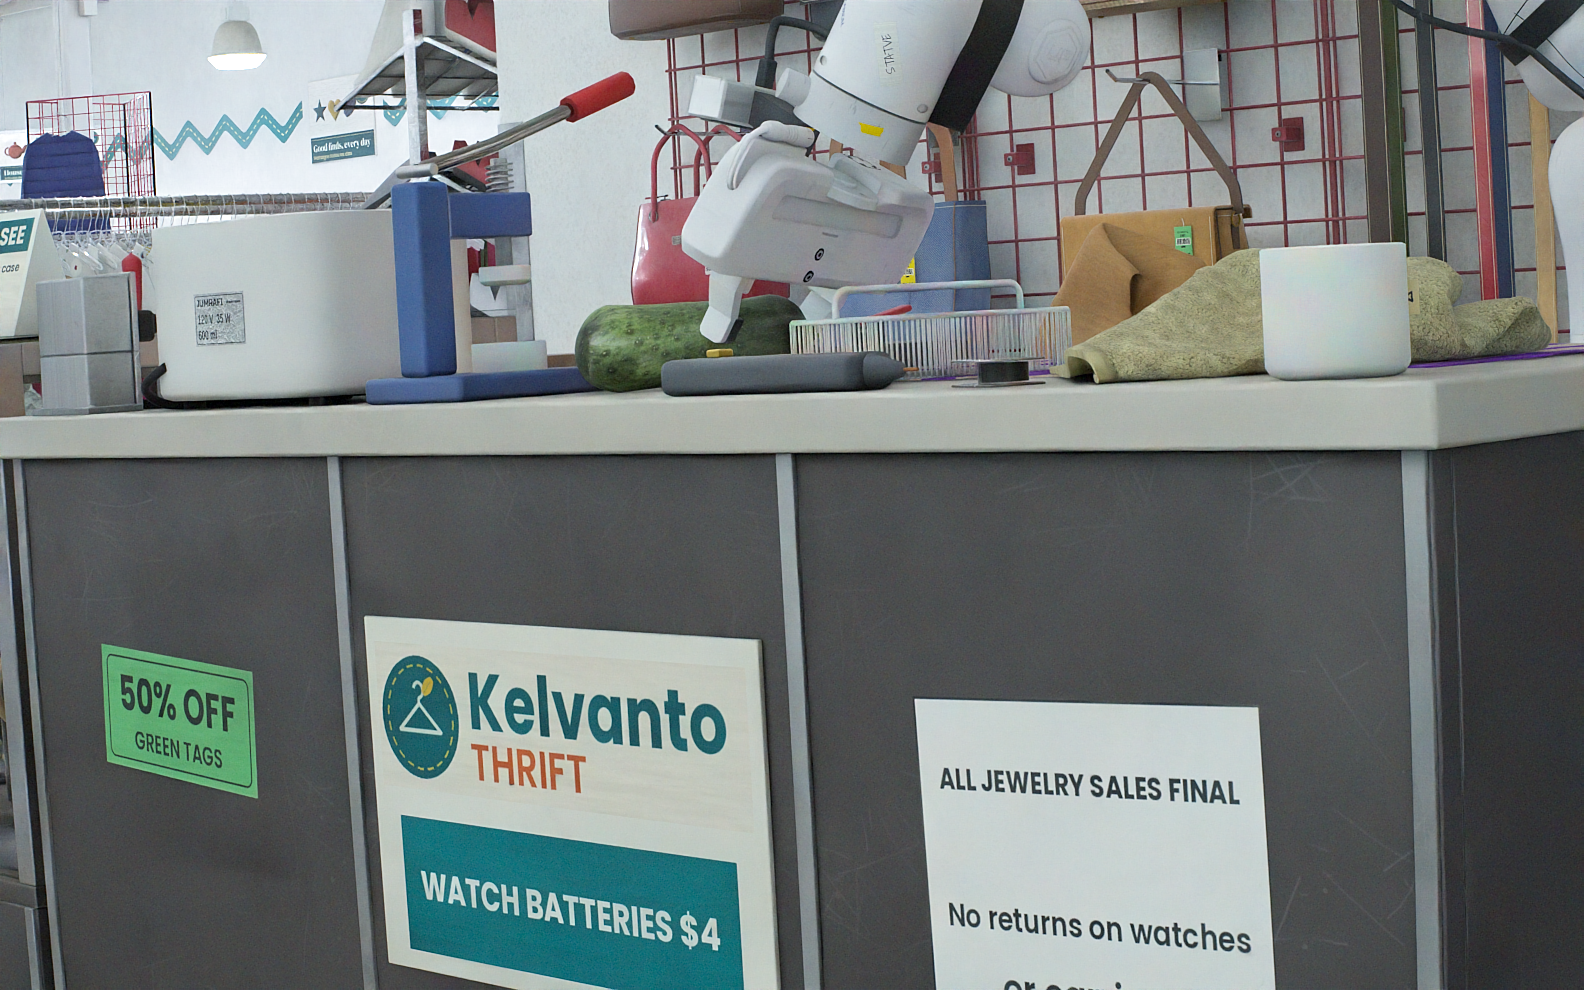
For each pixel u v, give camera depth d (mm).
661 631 1572
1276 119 3678
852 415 1436
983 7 1646
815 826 1500
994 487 1393
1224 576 1300
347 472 1765
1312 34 3626
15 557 2080
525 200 1785
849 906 1487
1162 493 1321
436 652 1709
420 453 1688
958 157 4069
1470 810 1242
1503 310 1434
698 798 1555
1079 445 1334
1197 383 1306
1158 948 1343
